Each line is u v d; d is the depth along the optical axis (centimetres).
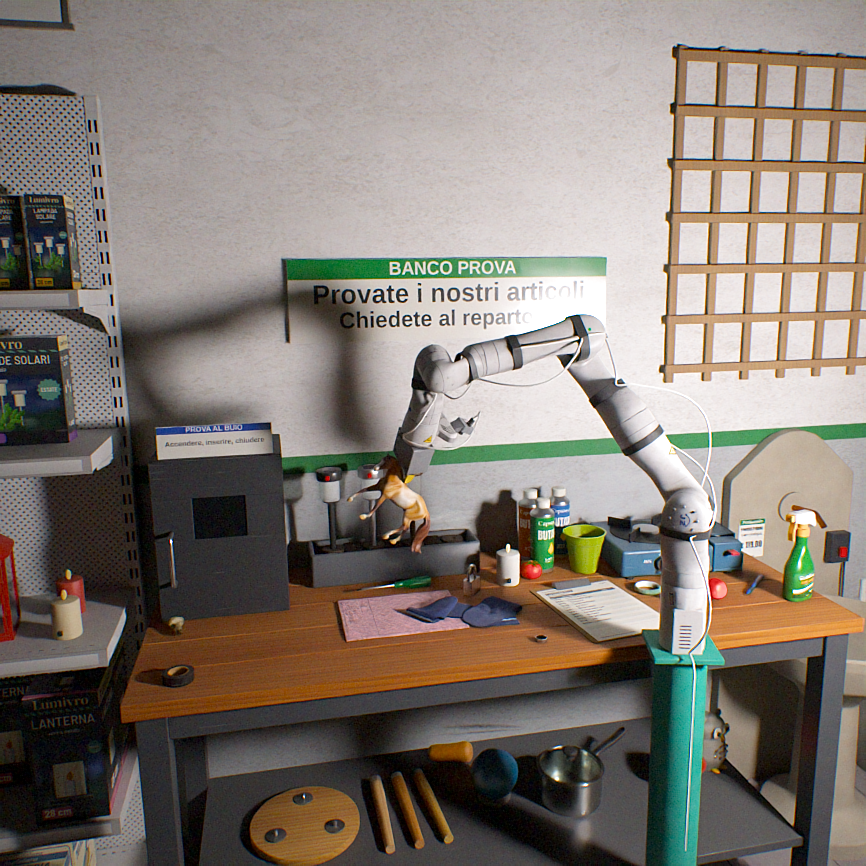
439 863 185.1
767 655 178.6
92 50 183.5
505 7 201.6
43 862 175.8
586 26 206.9
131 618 194.4
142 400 200.3
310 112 196.2
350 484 216.1
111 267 184.7
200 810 215.8
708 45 215.0
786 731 258.9
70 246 165.9
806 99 224.0
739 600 189.7
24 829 164.9
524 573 204.2
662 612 158.9
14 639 169.9
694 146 219.4
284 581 185.9
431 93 201.6
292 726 225.6
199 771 213.6
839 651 181.5
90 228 182.4
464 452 221.5
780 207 228.5
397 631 174.4
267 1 189.5
